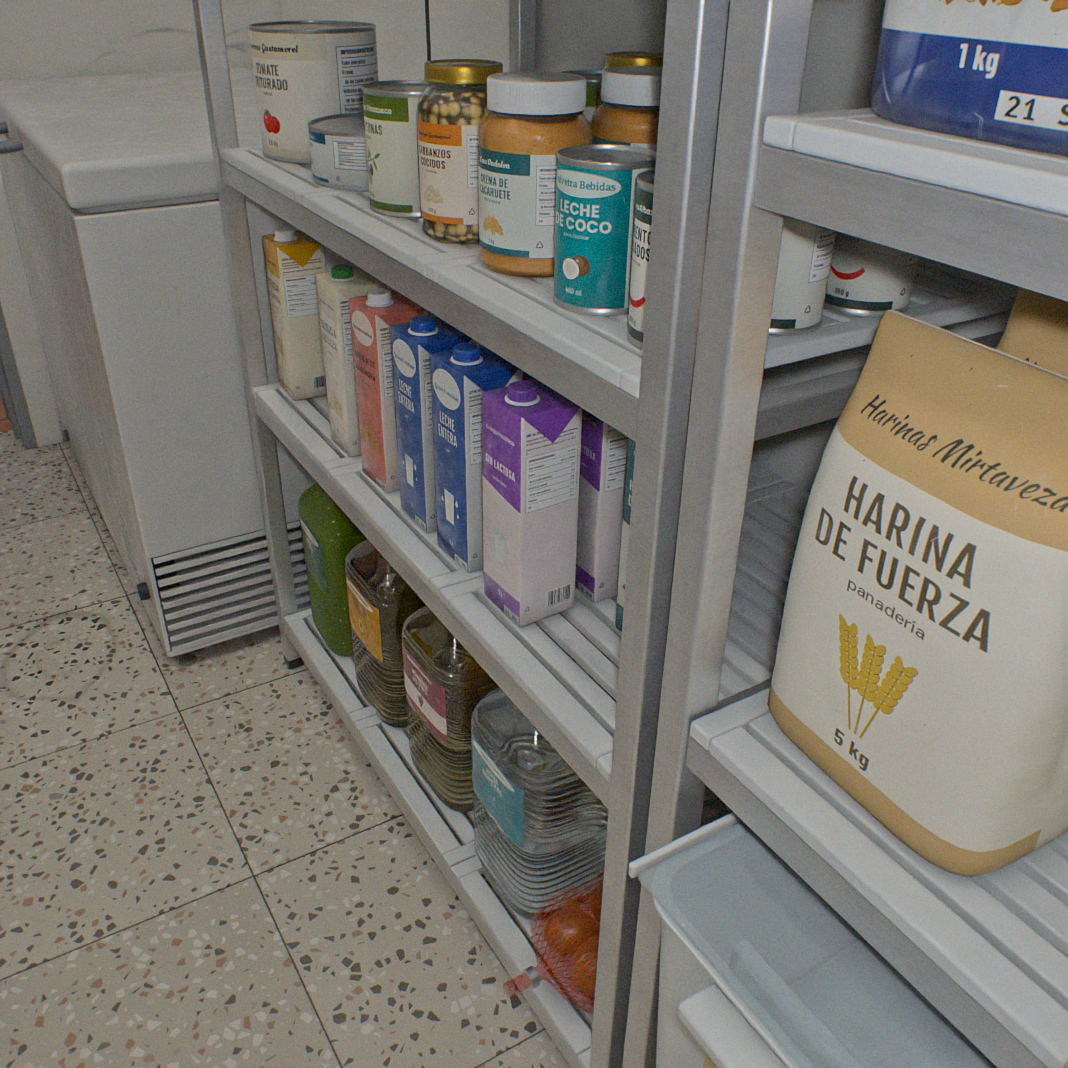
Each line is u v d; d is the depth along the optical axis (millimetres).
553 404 893
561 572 978
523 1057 1163
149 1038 1174
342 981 1245
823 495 587
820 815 615
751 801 654
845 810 624
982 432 511
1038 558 478
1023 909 559
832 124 469
